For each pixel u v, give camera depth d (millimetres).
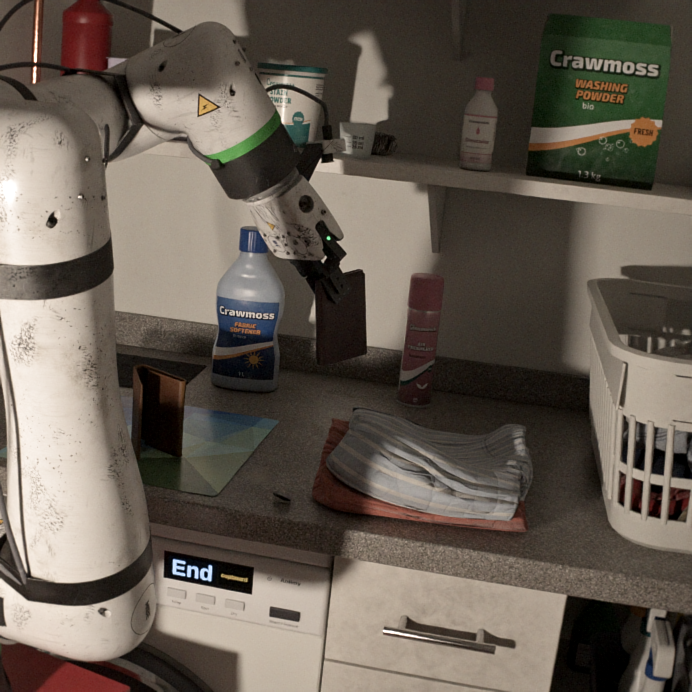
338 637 1308
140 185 1863
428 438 1483
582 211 1709
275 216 1233
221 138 1154
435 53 1702
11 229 737
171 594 1357
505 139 1710
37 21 1516
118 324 1917
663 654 1327
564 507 1354
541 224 1728
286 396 1712
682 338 1621
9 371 805
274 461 1427
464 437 1495
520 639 1256
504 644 1262
